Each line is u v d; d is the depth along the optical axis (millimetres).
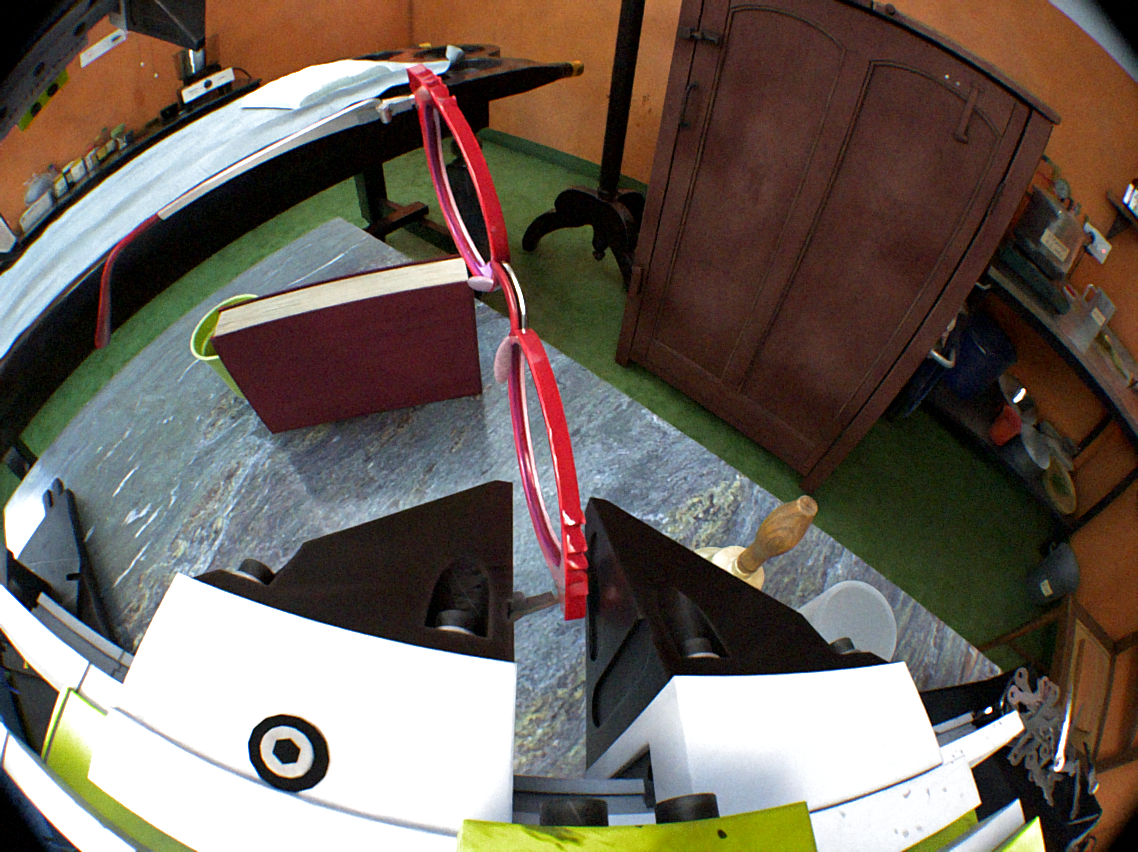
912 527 1259
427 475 417
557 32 1764
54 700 170
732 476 442
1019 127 397
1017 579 1147
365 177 1513
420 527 77
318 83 799
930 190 618
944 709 224
